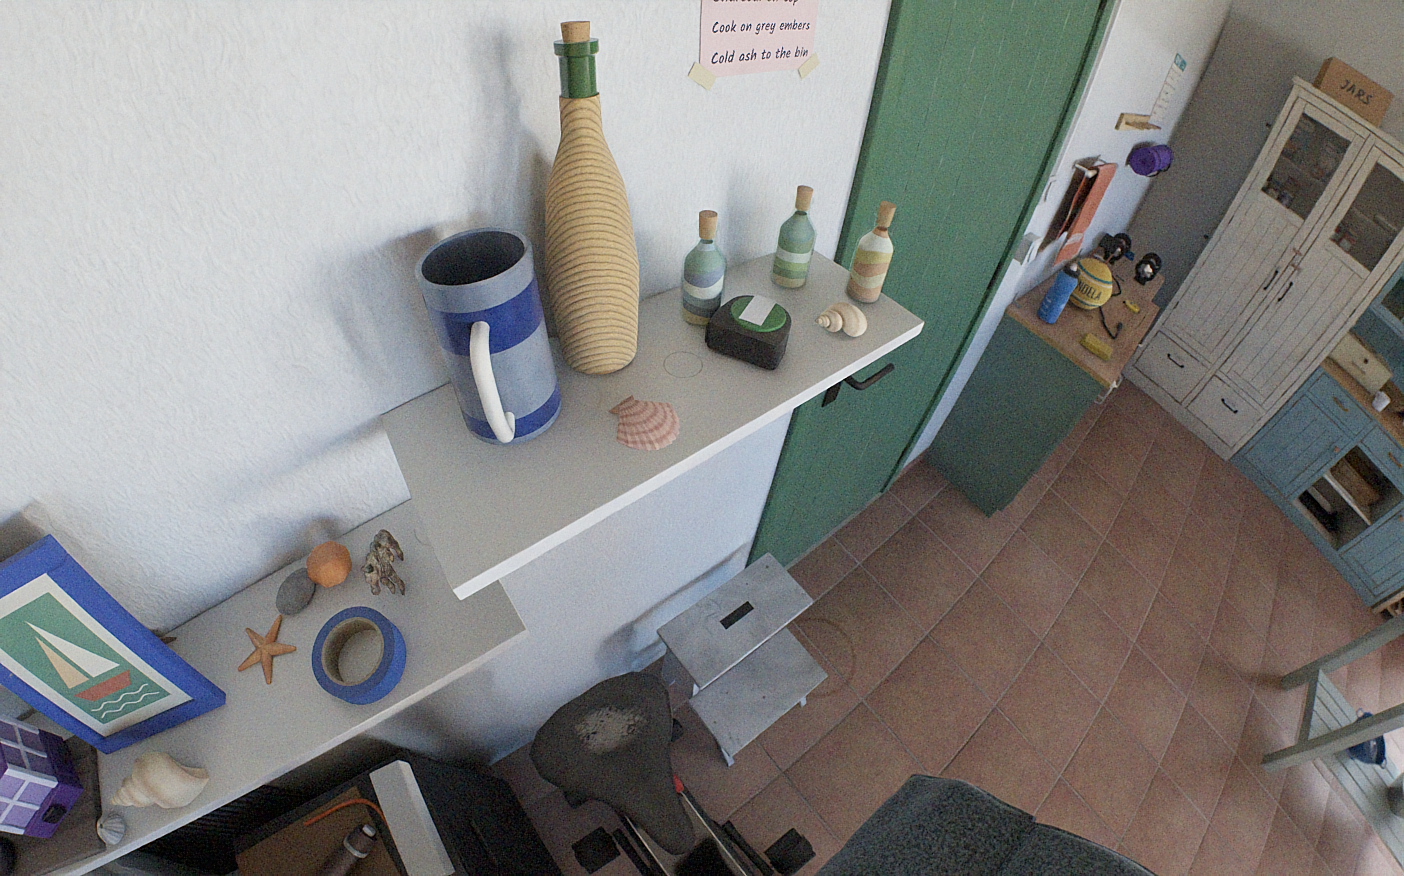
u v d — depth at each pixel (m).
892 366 0.994
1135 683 1.475
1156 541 1.883
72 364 0.217
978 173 0.812
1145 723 1.371
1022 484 1.762
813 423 1.078
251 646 0.394
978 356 1.679
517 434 0.399
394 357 0.401
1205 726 1.319
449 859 0.646
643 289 0.532
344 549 0.440
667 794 0.644
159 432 0.291
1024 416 1.641
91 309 0.211
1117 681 1.489
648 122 0.398
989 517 1.966
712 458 0.888
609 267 0.377
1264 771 1.145
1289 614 1.570
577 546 0.803
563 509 0.373
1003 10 0.538
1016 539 1.903
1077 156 1.093
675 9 0.334
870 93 0.520
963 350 1.445
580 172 0.326
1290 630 1.516
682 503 0.933
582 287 0.383
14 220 0.147
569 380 0.459
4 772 0.181
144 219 0.209
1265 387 1.870
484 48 0.282
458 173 0.335
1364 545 1.507
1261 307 1.750
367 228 0.318
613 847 1.073
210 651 0.384
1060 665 1.552
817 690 1.540
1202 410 2.260
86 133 0.156
